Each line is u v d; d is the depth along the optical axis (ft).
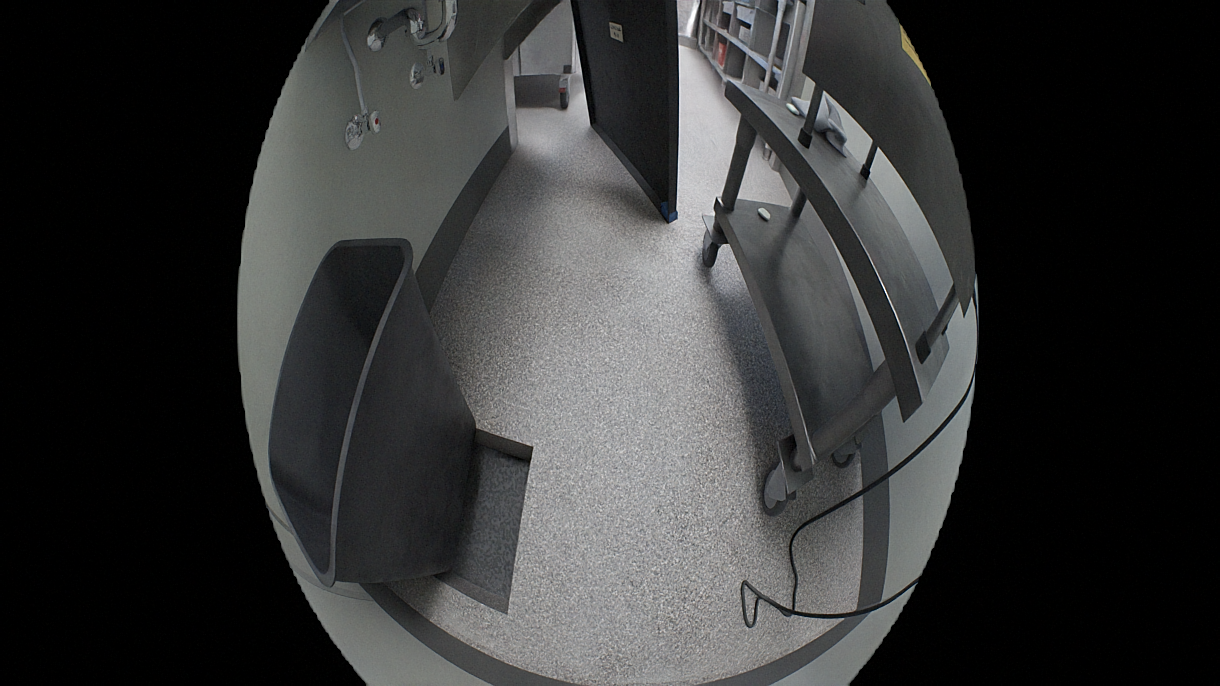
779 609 1.207
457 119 2.159
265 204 0.312
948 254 0.287
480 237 2.772
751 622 1.213
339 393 1.055
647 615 1.315
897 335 0.595
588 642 1.207
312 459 0.725
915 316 0.624
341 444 1.020
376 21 0.728
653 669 1.104
